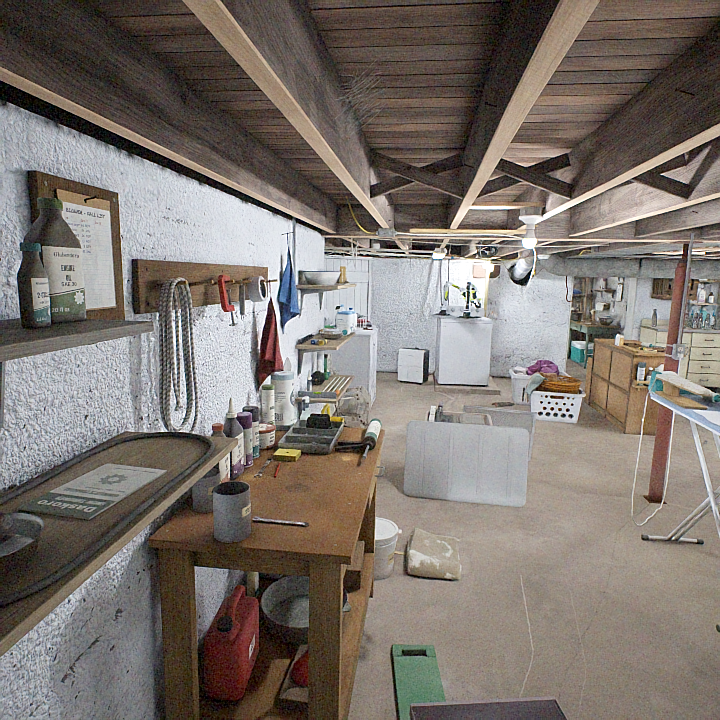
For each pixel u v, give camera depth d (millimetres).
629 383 5274
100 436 1214
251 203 2210
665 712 1900
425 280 8152
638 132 1332
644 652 2205
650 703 1939
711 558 2971
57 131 1041
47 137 1012
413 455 3697
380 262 8192
